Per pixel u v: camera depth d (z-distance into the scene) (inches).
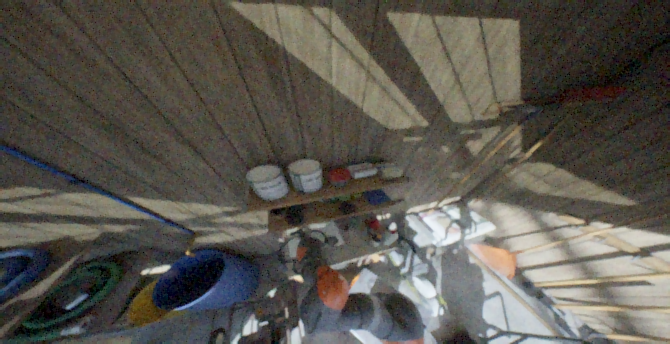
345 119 27.98
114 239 37.13
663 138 35.45
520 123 36.67
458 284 65.10
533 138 52.50
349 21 18.03
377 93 25.71
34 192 23.84
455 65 25.48
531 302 60.05
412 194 63.03
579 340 28.34
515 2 20.80
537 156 54.41
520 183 60.62
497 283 65.27
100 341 30.94
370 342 33.05
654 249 40.03
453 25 21.04
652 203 38.54
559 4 22.41
